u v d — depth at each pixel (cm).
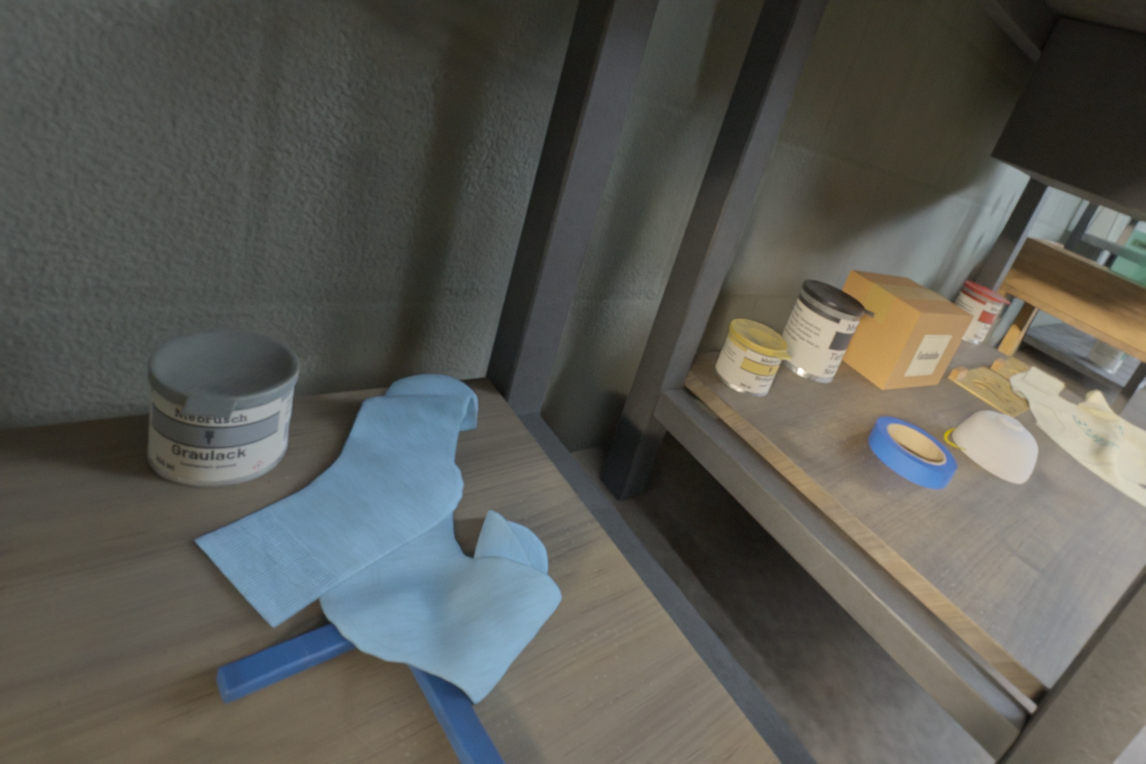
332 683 32.8
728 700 40.4
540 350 61.6
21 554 33.0
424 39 51.5
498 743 33.2
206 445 39.3
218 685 30.0
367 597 36.8
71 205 41.7
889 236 128.2
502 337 62.0
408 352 64.5
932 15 100.3
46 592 31.8
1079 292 165.5
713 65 74.0
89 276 44.1
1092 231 252.6
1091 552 77.0
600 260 76.6
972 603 59.0
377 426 50.5
